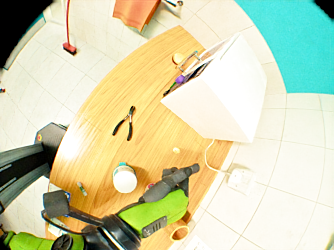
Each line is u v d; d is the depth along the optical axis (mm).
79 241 63
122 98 325
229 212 395
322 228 112
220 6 186
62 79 591
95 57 734
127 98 334
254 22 194
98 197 328
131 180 332
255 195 357
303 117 309
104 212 343
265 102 514
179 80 279
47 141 516
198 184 562
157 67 359
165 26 389
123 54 745
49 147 536
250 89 283
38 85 389
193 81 214
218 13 228
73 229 264
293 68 268
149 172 422
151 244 476
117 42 590
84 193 288
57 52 388
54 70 475
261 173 381
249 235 290
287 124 368
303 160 265
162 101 370
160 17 327
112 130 329
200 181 566
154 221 129
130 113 342
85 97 818
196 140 510
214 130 383
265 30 201
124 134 353
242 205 374
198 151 526
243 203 375
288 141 341
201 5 209
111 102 308
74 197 275
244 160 468
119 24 387
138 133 378
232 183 410
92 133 294
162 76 378
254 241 265
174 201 149
